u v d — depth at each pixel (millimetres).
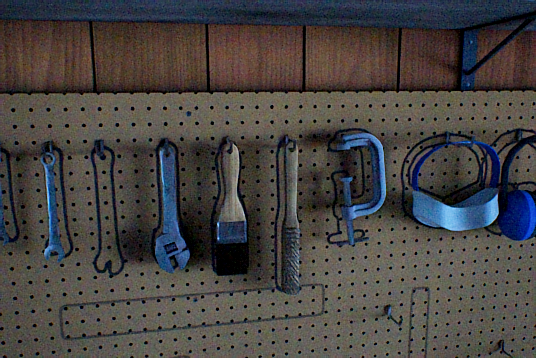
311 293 879
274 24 795
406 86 874
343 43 838
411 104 853
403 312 923
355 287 894
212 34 793
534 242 954
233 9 655
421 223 898
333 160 843
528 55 911
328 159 841
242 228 792
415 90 878
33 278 779
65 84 763
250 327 867
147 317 827
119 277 805
